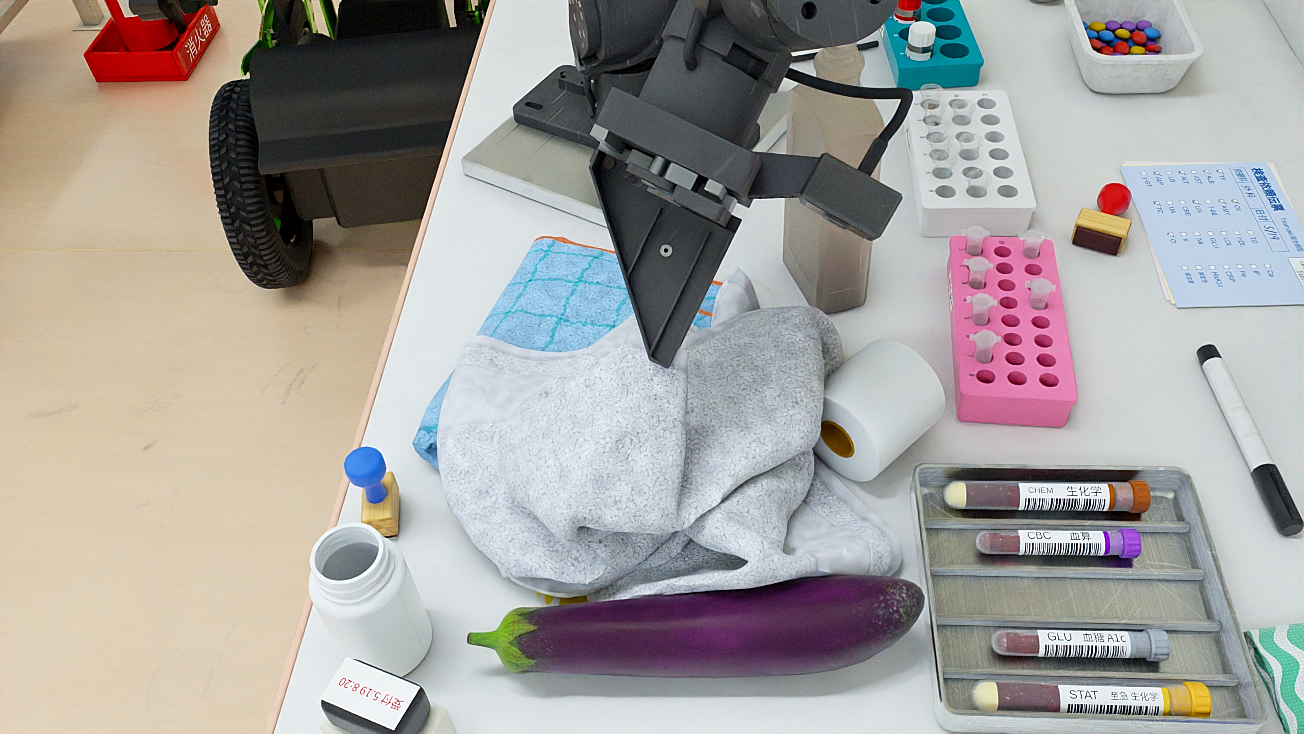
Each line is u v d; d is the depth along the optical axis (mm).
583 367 626
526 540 592
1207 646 565
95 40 2575
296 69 1778
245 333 1995
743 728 553
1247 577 593
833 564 568
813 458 633
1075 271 758
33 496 1771
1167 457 649
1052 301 702
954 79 905
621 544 578
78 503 1756
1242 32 941
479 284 784
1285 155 828
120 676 1546
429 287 785
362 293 2048
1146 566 598
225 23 2742
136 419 1870
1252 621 576
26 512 1750
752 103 519
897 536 623
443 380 724
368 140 1778
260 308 2037
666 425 548
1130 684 553
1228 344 705
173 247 2170
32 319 2053
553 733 557
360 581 524
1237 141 842
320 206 1961
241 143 1809
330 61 1783
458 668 584
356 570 582
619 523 548
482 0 1956
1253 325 715
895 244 787
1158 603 582
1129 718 522
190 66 2584
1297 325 713
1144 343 710
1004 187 782
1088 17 939
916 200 807
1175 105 877
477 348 665
